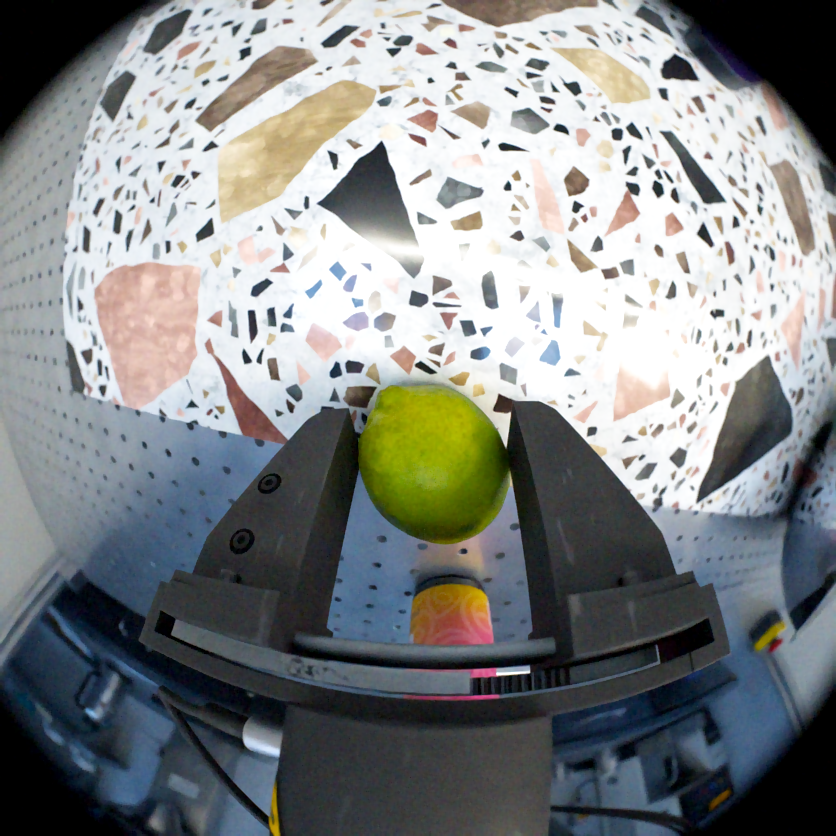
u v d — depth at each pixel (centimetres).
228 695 55.9
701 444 14.4
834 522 7.5
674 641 5.2
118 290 12.8
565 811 9.3
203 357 14.4
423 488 10.0
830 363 9.8
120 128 7.8
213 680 58.1
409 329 13.4
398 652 5.8
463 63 7.6
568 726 59.5
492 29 6.2
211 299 13.1
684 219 9.5
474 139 9.6
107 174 9.3
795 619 9.5
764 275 9.3
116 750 41.2
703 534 17.6
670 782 34.0
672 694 61.7
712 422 13.8
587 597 5.1
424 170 10.4
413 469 10.0
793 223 6.8
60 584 26.6
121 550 23.9
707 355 12.2
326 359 14.2
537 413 10.3
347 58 7.6
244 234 11.8
